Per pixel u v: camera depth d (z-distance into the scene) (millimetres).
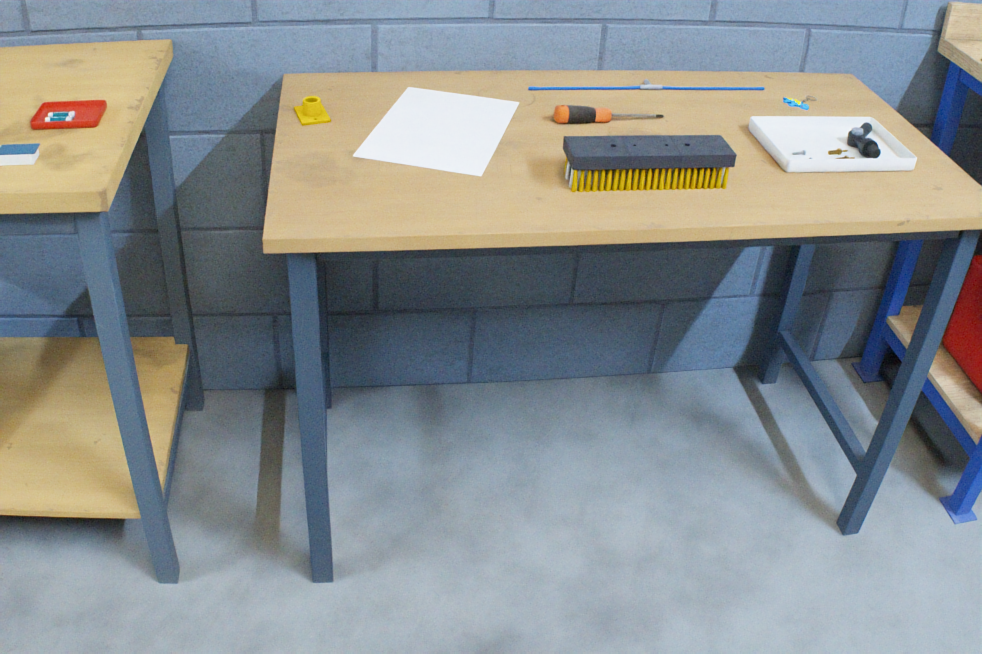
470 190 1391
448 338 2134
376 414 2113
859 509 1719
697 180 1411
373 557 1750
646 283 2095
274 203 1351
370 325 2100
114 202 1901
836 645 1527
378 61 1789
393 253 1337
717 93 1737
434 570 1723
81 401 1832
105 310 1346
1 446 1704
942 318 1477
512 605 1649
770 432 2045
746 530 1791
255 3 1717
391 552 1762
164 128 1752
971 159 1993
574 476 1942
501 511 1857
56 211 1230
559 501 1879
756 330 2194
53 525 1782
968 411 1794
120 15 1704
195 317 2062
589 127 1590
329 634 1589
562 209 1345
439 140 1533
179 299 1947
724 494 1882
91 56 1652
